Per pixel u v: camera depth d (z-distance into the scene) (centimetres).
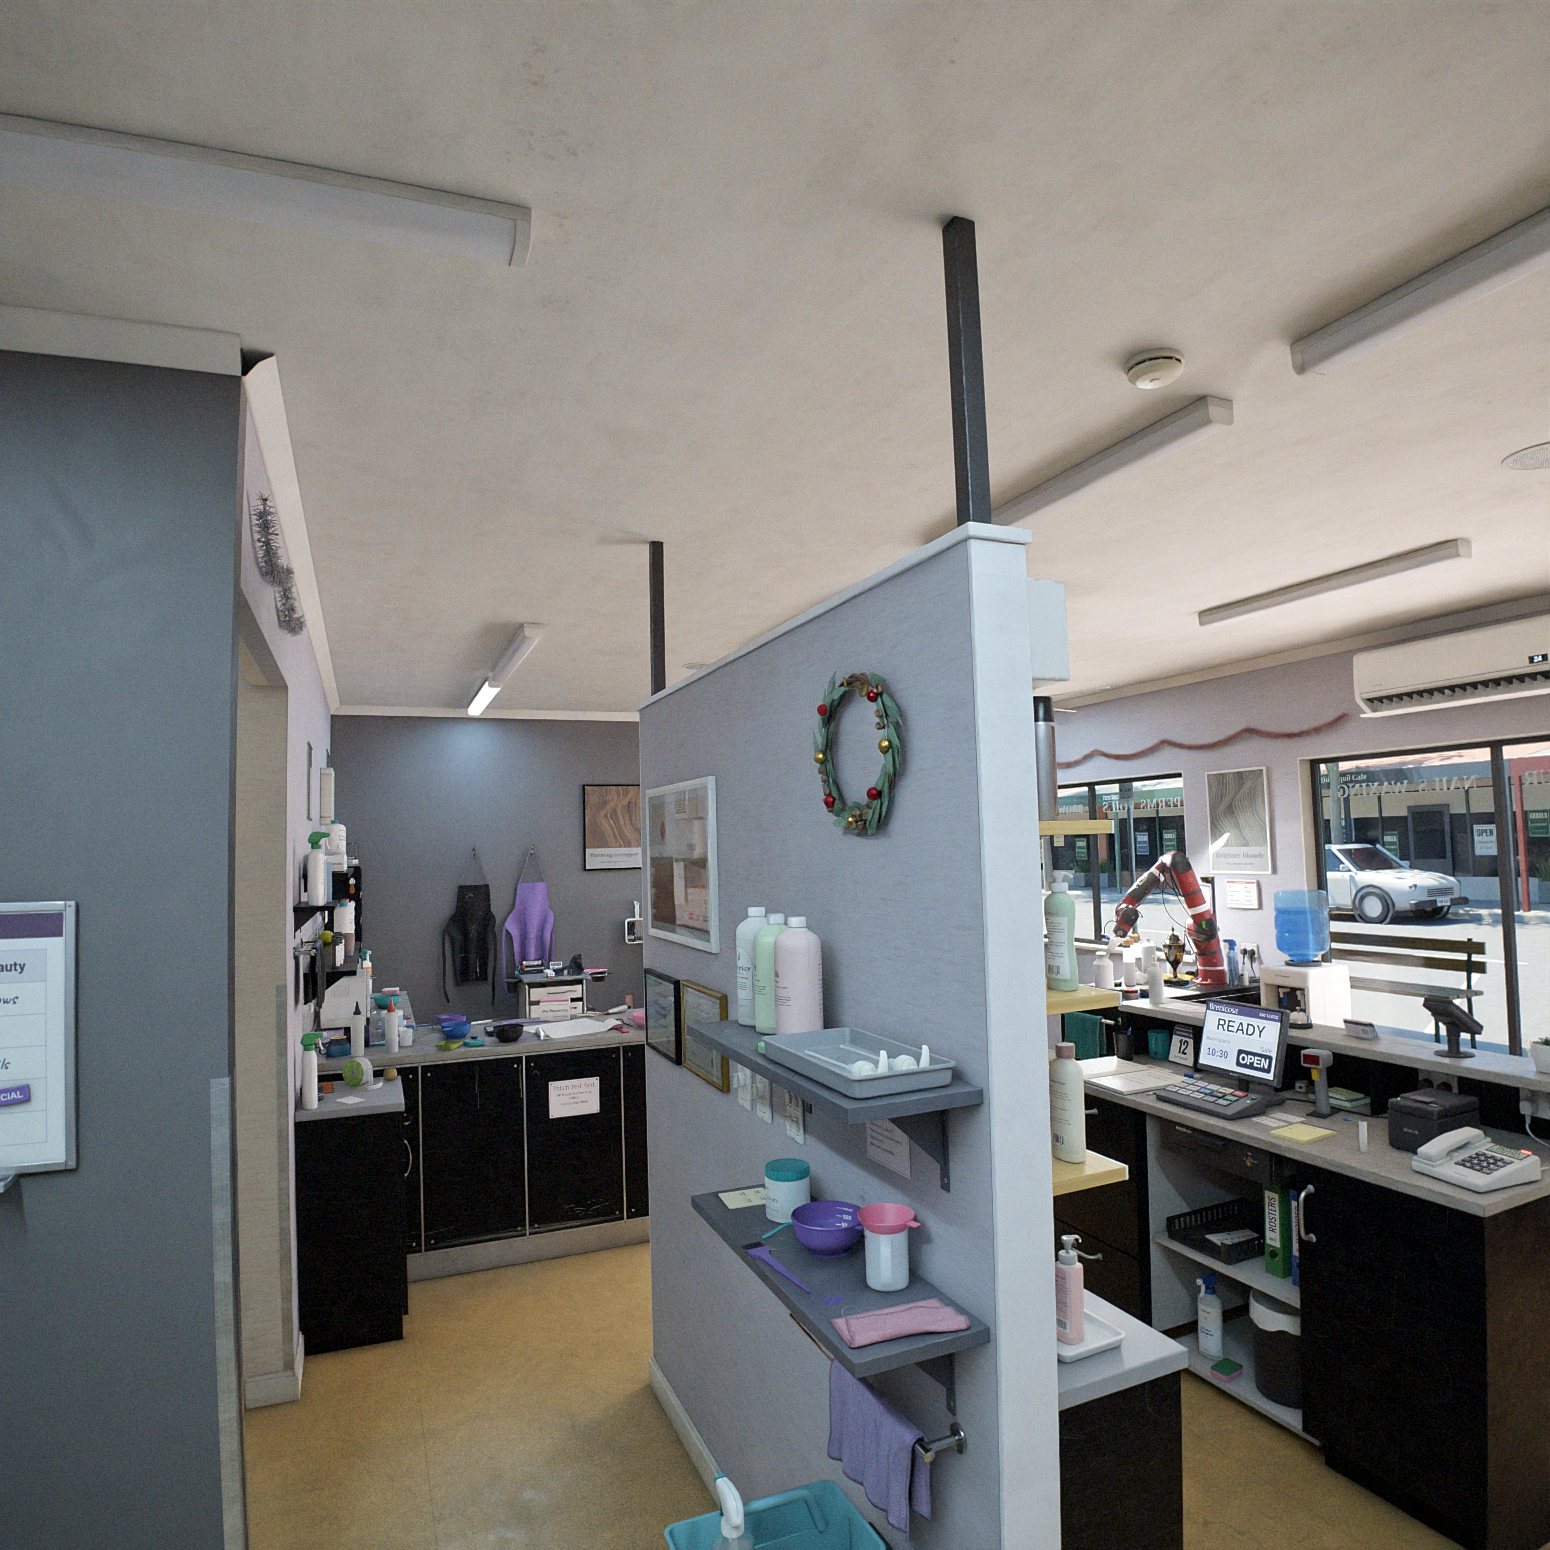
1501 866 441.4
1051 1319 138.3
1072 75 122.8
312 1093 328.0
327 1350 320.6
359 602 380.5
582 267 163.9
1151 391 215.9
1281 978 500.7
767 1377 214.3
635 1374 306.5
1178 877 528.1
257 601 221.0
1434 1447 212.1
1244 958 565.5
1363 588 397.8
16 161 121.3
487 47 115.8
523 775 688.5
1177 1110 290.8
